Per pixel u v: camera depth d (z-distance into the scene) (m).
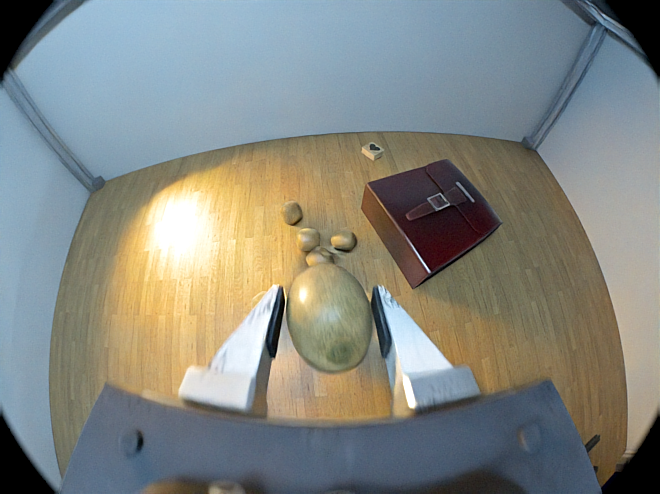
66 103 0.317
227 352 0.070
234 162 0.614
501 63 0.432
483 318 0.418
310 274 0.102
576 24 0.228
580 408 0.284
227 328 0.414
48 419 0.228
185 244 0.497
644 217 0.271
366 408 0.351
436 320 0.421
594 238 0.480
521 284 0.447
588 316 0.392
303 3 0.323
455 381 0.058
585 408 0.279
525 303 0.426
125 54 0.303
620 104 0.259
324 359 0.087
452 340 0.401
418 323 0.420
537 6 0.241
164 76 0.397
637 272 0.304
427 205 0.415
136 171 0.626
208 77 0.439
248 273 0.466
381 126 0.655
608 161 0.374
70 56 0.220
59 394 0.284
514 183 0.594
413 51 0.437
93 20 0.185
